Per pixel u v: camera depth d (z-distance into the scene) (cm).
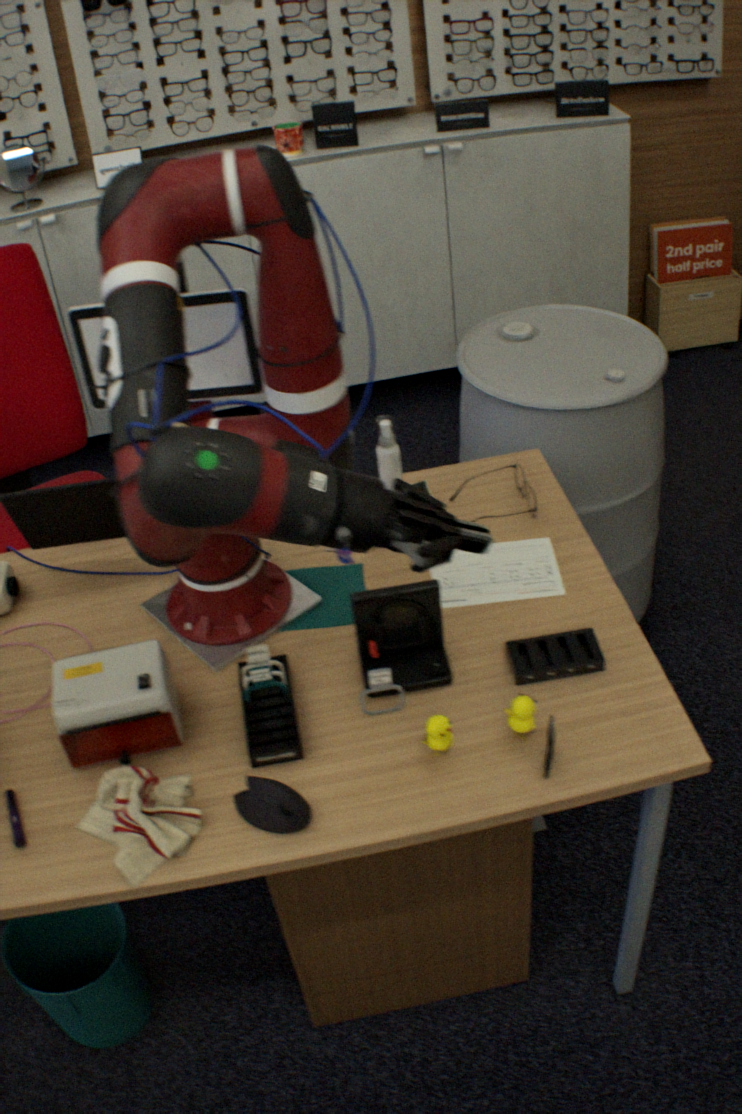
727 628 260.1
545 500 188.0
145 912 212.4
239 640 165.2
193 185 114.7
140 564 185.3
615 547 236.6
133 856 134.8
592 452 219.3
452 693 154.3
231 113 295.4
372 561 179.6
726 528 290.7
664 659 254.4
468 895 169.0
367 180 298.1
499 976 189.0
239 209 116.1
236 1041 187.5
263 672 149.9
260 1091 178.9
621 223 320.6
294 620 169.9
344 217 303.9
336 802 140.8
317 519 97.5
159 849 136.8
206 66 285.0
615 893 205.1
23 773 149.4
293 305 124.9
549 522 183.0
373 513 99.4
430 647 159.6
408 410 354.9
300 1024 189.5
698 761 139.2
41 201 287.9
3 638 173.4
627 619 162.3
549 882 209.2
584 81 294.1
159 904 213.7
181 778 146.2
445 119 295.2
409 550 100.5
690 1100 168.1
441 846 158.8
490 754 144.6
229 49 283.2
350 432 141.8
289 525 97.1
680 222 352.2
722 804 218.7
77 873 134.7
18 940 183.3
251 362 142.5
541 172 305.7
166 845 134.8
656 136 334.9
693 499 302.5
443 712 151.5
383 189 300.7
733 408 338.3
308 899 161.2
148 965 202.1
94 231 291.4
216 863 134.5
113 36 274.0
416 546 101.0
